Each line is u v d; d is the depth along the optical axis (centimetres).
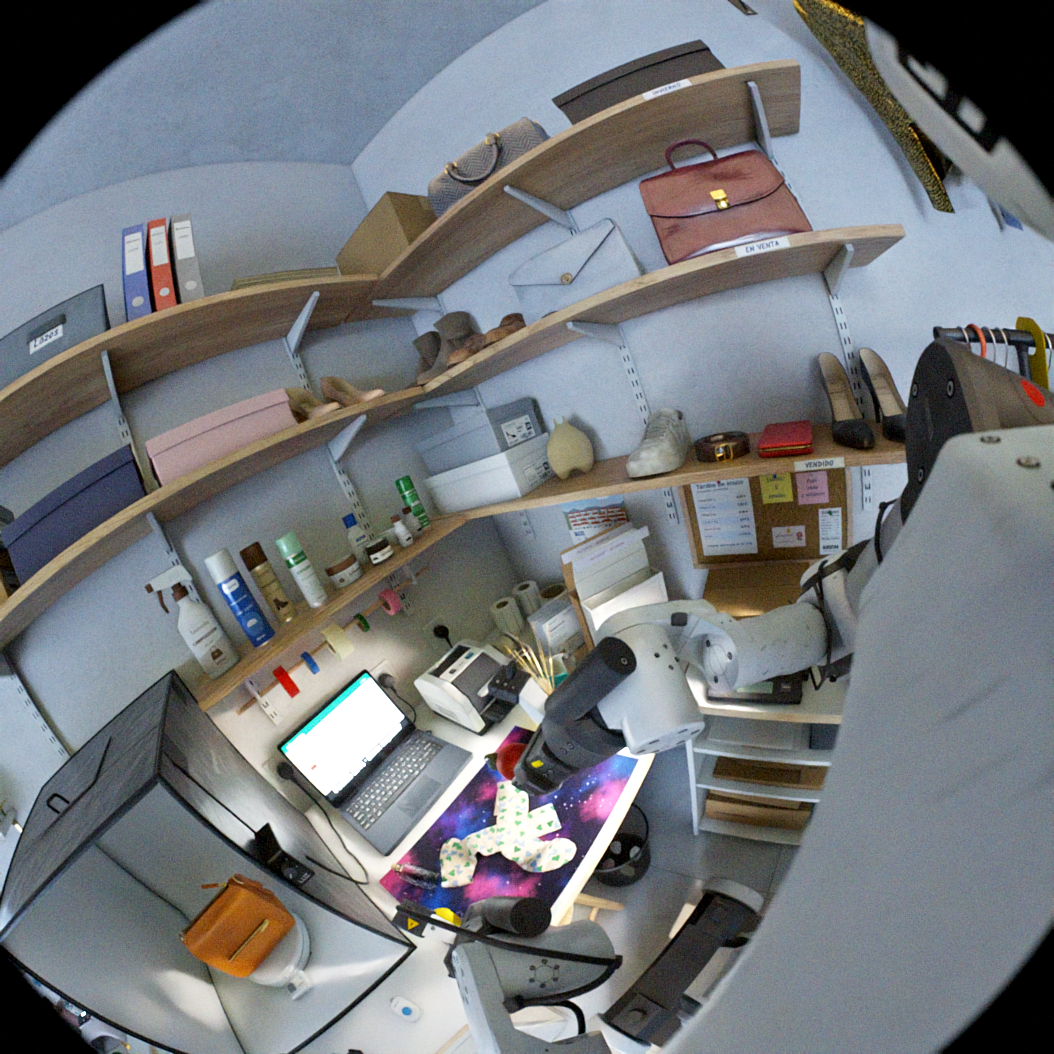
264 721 70.4
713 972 26.5
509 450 84.6
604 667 25.5
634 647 29.1
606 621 32.2
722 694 65.7
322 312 71.8
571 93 28.3
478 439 86.2
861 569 24.7
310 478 83.4
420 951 36.9
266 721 70.8
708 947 52.0
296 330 70.0
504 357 75.2
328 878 41.4
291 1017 20.4
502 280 83.0
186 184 36.2
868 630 7.0
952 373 7.4
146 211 30.8
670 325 68.5
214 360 60.9
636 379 79.1
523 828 56.5
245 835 29.0
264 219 60.7
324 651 84.7
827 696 53.4
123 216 25.6
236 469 55.3
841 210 30.6
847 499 61.8
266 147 46.3
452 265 77.1
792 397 61.0
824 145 21.8
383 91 43.8
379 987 30.0
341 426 73.5
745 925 53.9
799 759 60.7
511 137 41.3
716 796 91.9
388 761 82.5
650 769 133.8
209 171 39.6
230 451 51.8
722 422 73.7
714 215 36.2
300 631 62.2
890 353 41.6
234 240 56.0
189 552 60.2
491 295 87.2
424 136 61.2
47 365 18.3
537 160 40.1
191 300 39.5
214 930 25.8
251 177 51.5
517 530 128.9
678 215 38.7
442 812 65.2
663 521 95.8
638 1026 36.5
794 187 33.6
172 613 56.5
